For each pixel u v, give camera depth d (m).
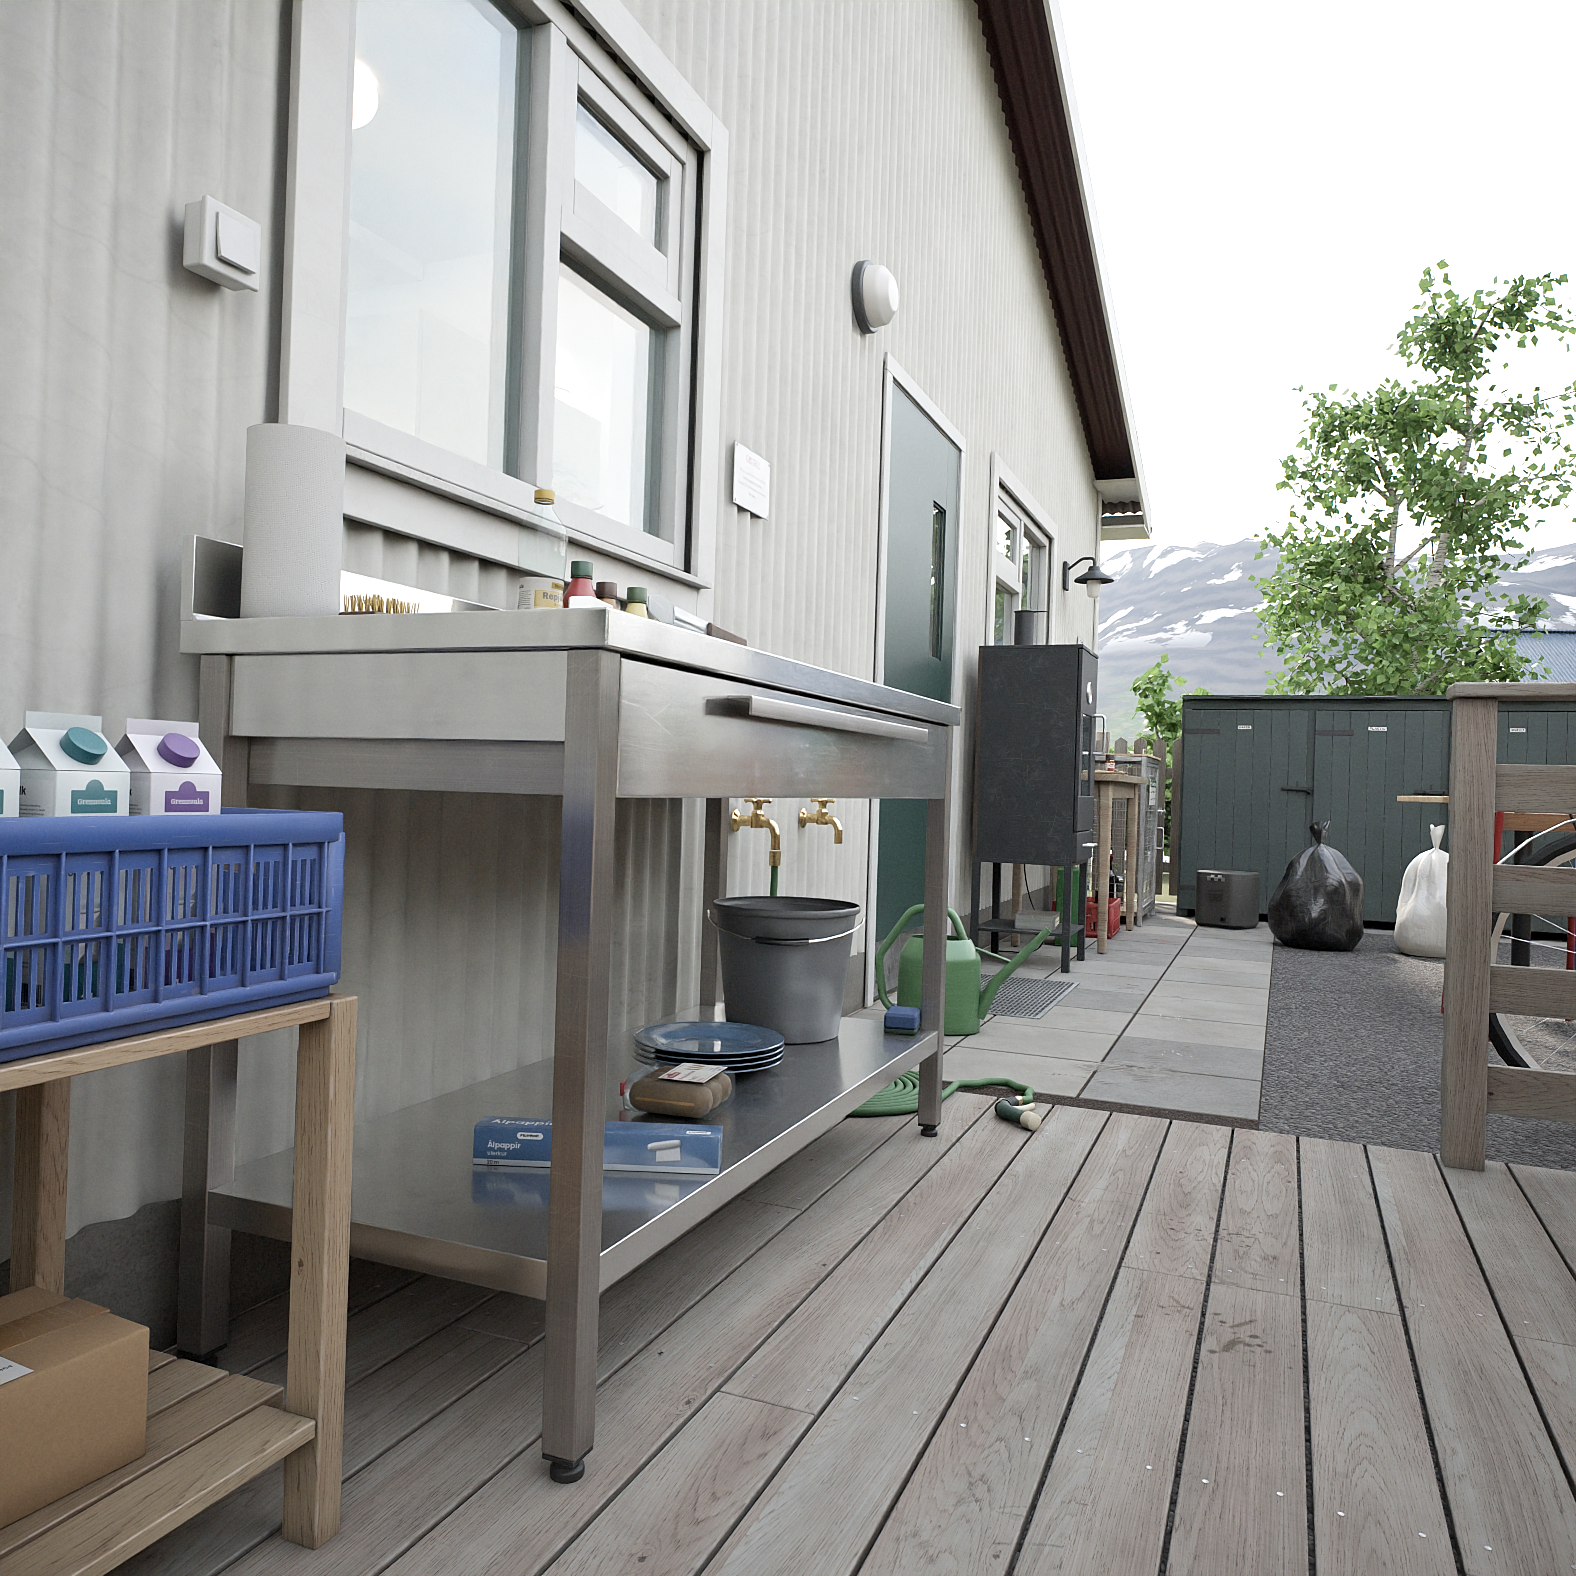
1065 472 7.035
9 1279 1.281
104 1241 1.384
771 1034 2.115
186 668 1.471
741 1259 1.794
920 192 4.226
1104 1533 1.156
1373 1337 1.599
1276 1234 1.966
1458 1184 2.255
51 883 0.860
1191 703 7.150
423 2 2.804
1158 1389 1.440
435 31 2.913
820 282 3.376
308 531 1.412
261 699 1.385
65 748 0.922
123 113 1.384
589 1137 1.210
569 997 1.211
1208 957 5.367
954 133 4.643
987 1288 1.717
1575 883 2.347
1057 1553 1.123
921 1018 2.458
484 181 3.642
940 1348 1.528
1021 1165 2.287
